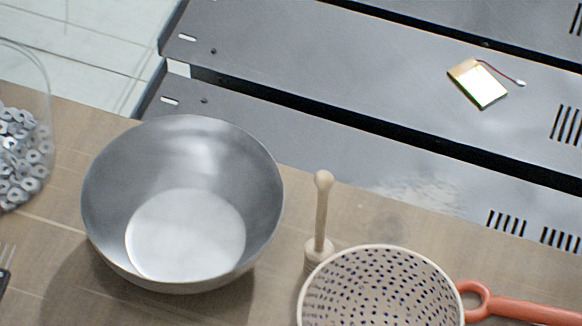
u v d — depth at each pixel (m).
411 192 1.454
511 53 1.579
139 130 0.993
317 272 0.894
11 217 1.009
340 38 1.576
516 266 0.988
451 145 1.500
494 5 1.605
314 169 1.475
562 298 0.973
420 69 1.552
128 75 2.166
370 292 0.938
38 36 2.209
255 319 0.963
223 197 1.016
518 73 1.549
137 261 0.986
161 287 0.926
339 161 1.481
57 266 0.986
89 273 0.983
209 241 0.996
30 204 1.015
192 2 1.605
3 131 1.042
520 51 1.571
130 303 0.969
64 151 1.042
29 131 1.042
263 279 0.981
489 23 1.590
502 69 1.552
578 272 0.985
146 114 1.514
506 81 1.543
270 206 0.982
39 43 2.201
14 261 0.988
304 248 0.965
